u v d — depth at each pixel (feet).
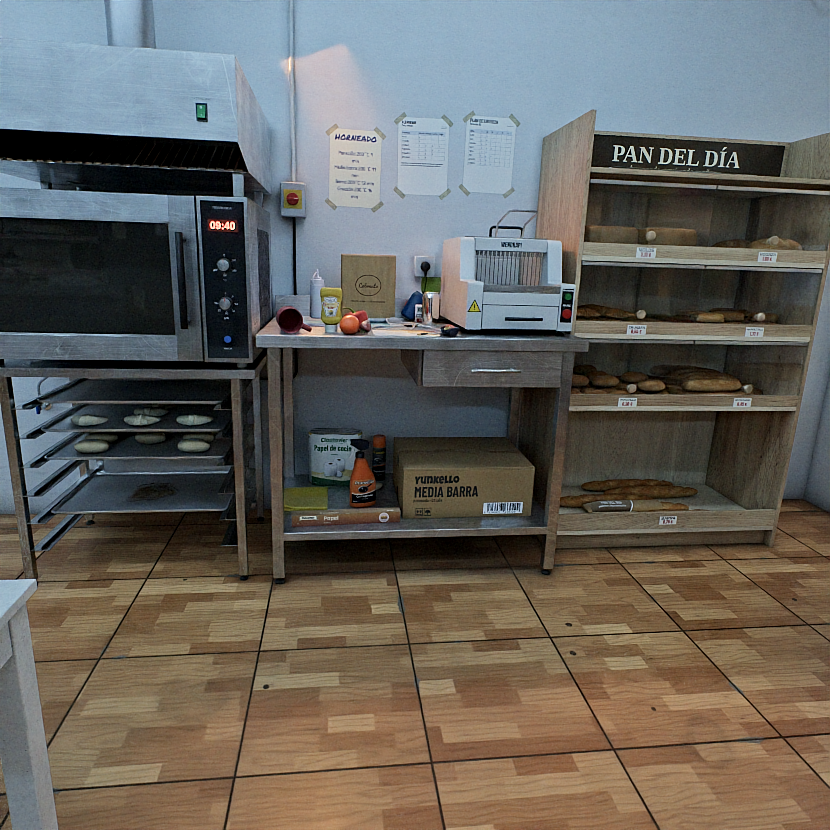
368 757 4.627
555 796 4.340
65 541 7.904
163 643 5.901
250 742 4.734
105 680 5.367
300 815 4.128
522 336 6.755
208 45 7.493
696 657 5.951
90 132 5.098
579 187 6.996
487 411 9.143
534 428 8.573
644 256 7.146
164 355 6.105
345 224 8.219
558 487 7.149
